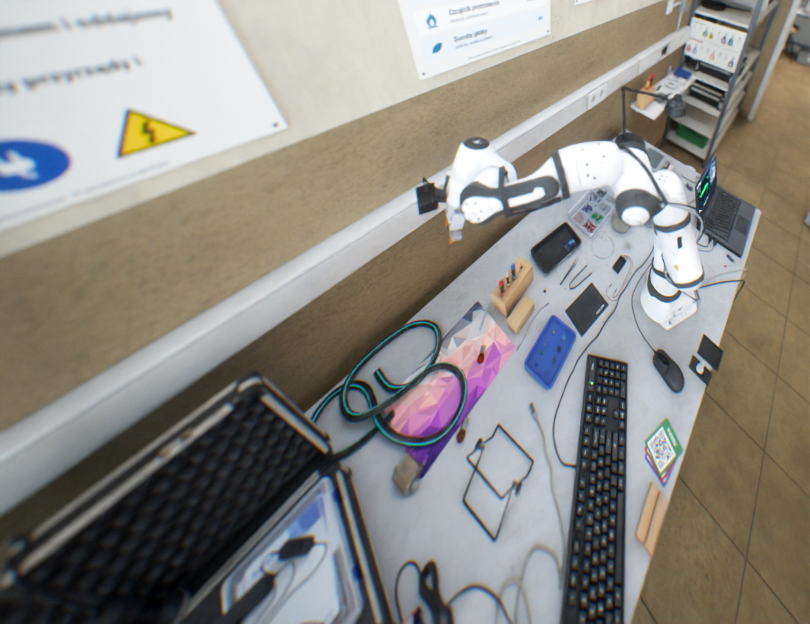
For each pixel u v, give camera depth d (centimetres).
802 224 234.7
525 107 117.5
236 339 62.4
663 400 88.7
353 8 62.9
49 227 43.4
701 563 108.9
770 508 120.4
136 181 48.2
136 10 42.6
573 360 94.6
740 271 122.8
